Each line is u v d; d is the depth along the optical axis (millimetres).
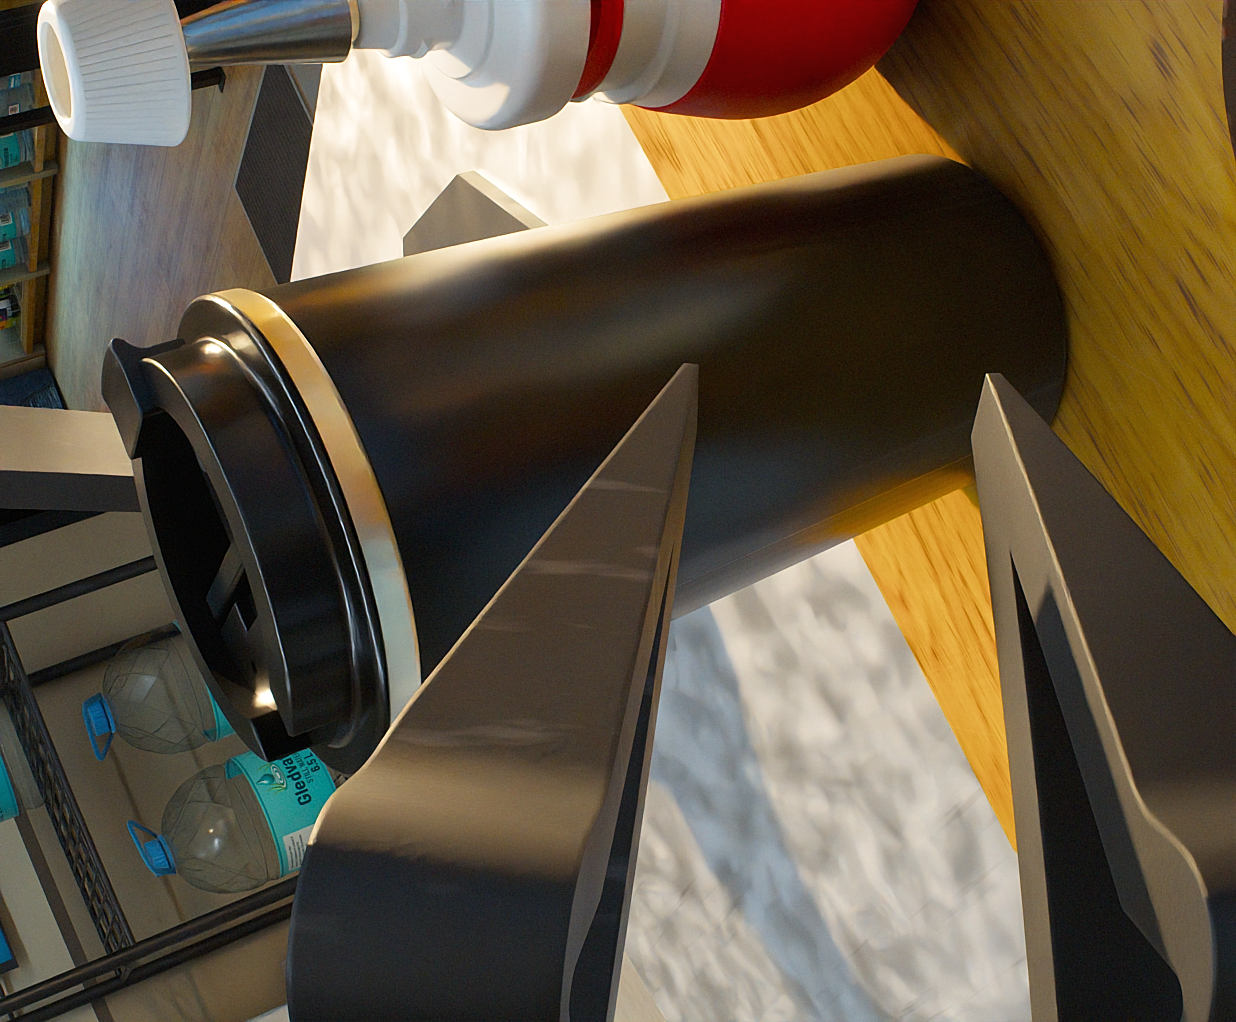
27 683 2014
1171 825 113
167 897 2340
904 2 310
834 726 624
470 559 251
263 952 2360
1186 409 304
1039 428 152
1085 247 314
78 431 631
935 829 587
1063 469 148
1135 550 139
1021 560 149
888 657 579
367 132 825
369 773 119
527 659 130
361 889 106
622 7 283
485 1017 106
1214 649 130
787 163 387
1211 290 290
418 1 275
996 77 319
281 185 3389
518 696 127
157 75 248
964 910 586
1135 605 134
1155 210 295
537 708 126
